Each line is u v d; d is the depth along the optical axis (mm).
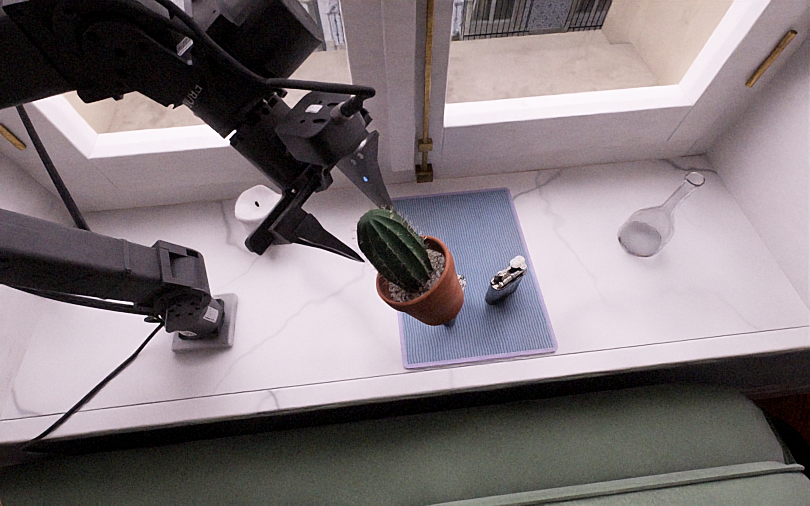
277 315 582
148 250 436
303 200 344
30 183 594
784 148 588
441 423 584
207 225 664
